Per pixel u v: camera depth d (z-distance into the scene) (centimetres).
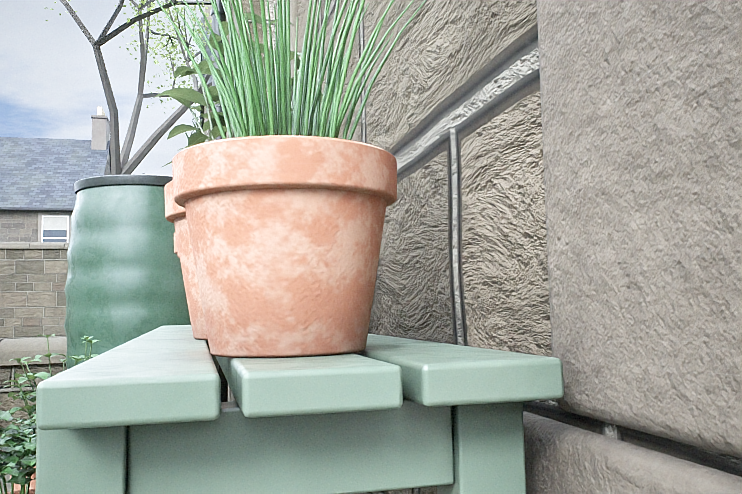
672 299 25.4
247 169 33.1
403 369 31.4
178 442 29.7
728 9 22.7
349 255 35.2
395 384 28.4
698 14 24.1
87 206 256.1
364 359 32.0
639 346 27.2
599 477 30.0
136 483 29.1
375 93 70.3
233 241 34.1
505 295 41.0
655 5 26.3
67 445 28.2
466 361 29.6
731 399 22.6
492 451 32.7
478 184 44.9
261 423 30.6
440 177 51.8
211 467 29.9
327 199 34.1
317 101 39.0
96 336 247.7
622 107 28.3
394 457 32.0
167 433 29.6
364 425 31.8
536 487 35.5
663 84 25.8
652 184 26.5
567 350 32.5
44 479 27.8
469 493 32.2
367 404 28.0
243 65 39.4
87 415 25.4
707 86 23.6
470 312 46.2
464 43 47.2
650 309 26.6
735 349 22.4
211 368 29.0
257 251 33.8
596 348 30.2
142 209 252.2
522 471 32.9
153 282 249.6
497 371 29.5
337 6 40.0
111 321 246.3
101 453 28.4
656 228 26.2
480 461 32.5
